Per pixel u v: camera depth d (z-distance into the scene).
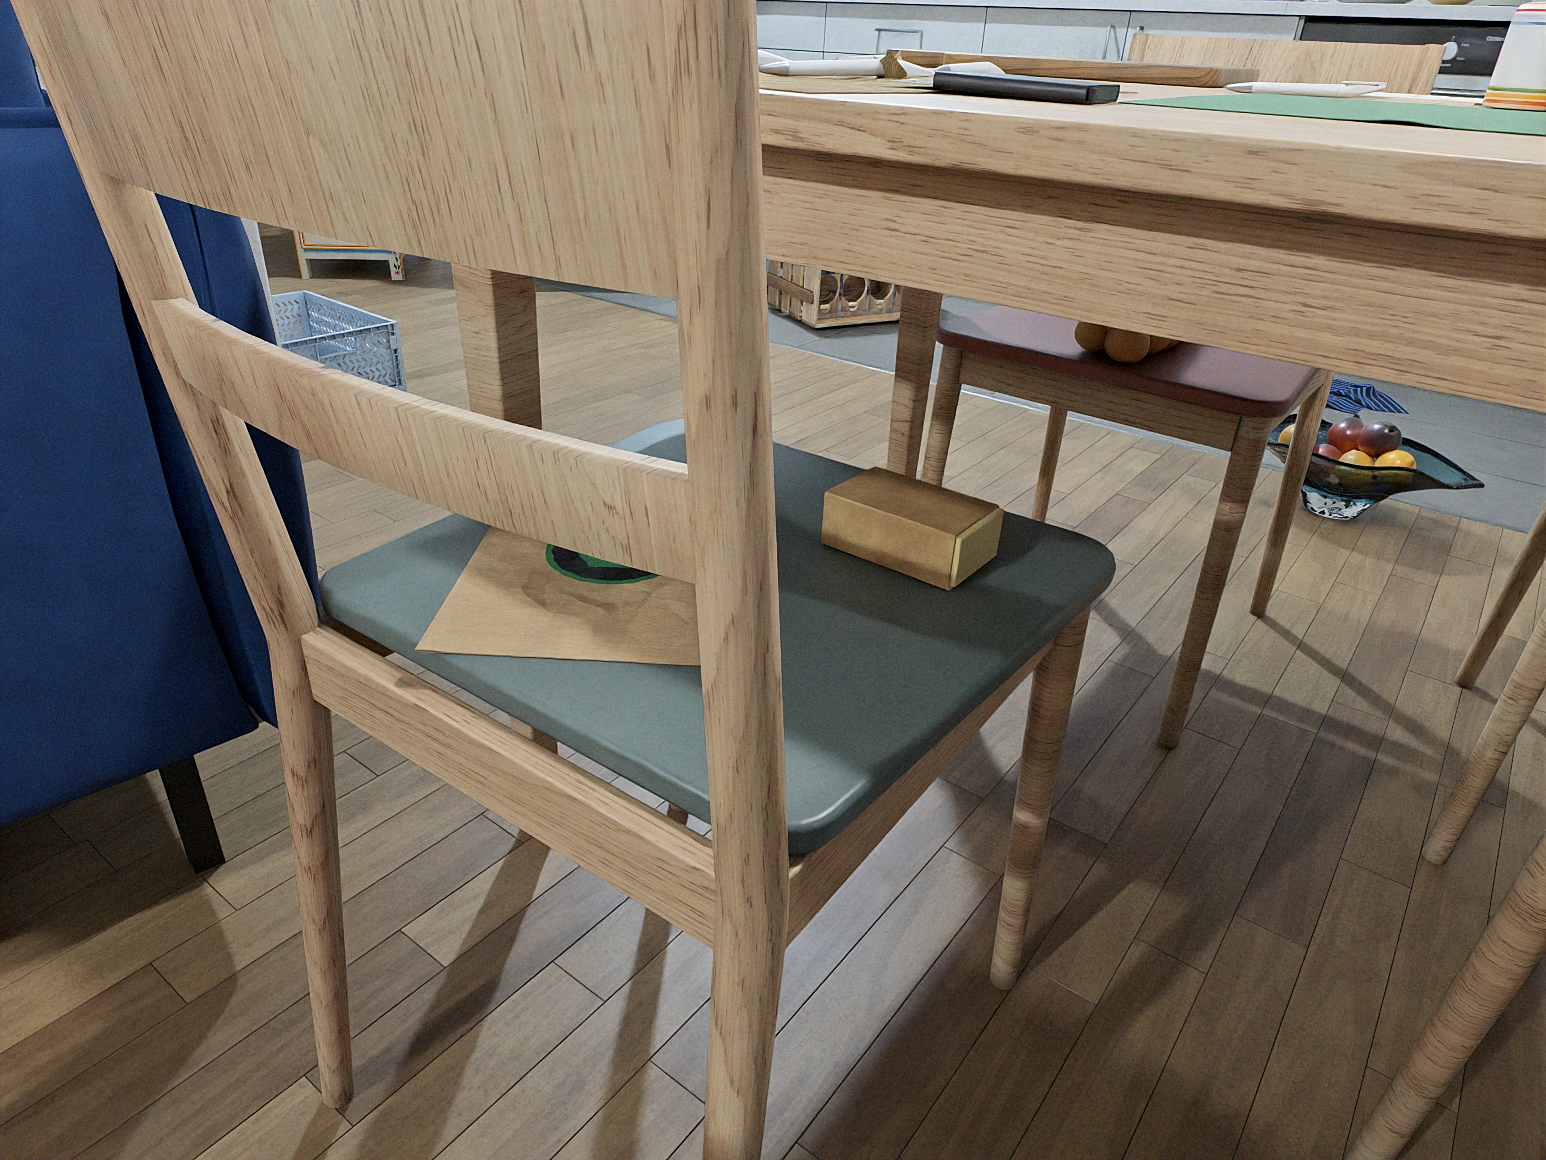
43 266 0.681
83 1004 0.866
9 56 0.708
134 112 0.377
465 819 1.086
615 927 0.965
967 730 0.607
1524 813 1.174
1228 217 0.455
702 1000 0.897
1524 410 2.573
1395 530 1.872
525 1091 0.813
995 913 1.003
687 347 0.286
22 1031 0.840
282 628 0.597
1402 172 0.373
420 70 0.278
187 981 0.891
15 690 0.766
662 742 0.496
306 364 0.408
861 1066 0.847
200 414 0.518
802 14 3.420
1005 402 2.440
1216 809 1.156
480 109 0.276
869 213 0.565
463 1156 0.765
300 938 0.937
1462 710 1.357
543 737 1.017
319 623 0.616
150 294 0.483
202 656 0.857
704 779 0.473
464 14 0.262
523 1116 0.795
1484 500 2.023
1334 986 0.942
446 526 0.695
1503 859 1.104
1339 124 0.501
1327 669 1.433
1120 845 1.096
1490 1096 0.848
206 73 0.330
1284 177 0.396
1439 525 1.902
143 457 0.766
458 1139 0.776
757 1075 0.474
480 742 0.525
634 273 0.283
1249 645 1.482
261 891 0.985
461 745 0.538
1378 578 1.694
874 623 0.606
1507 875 1.082
